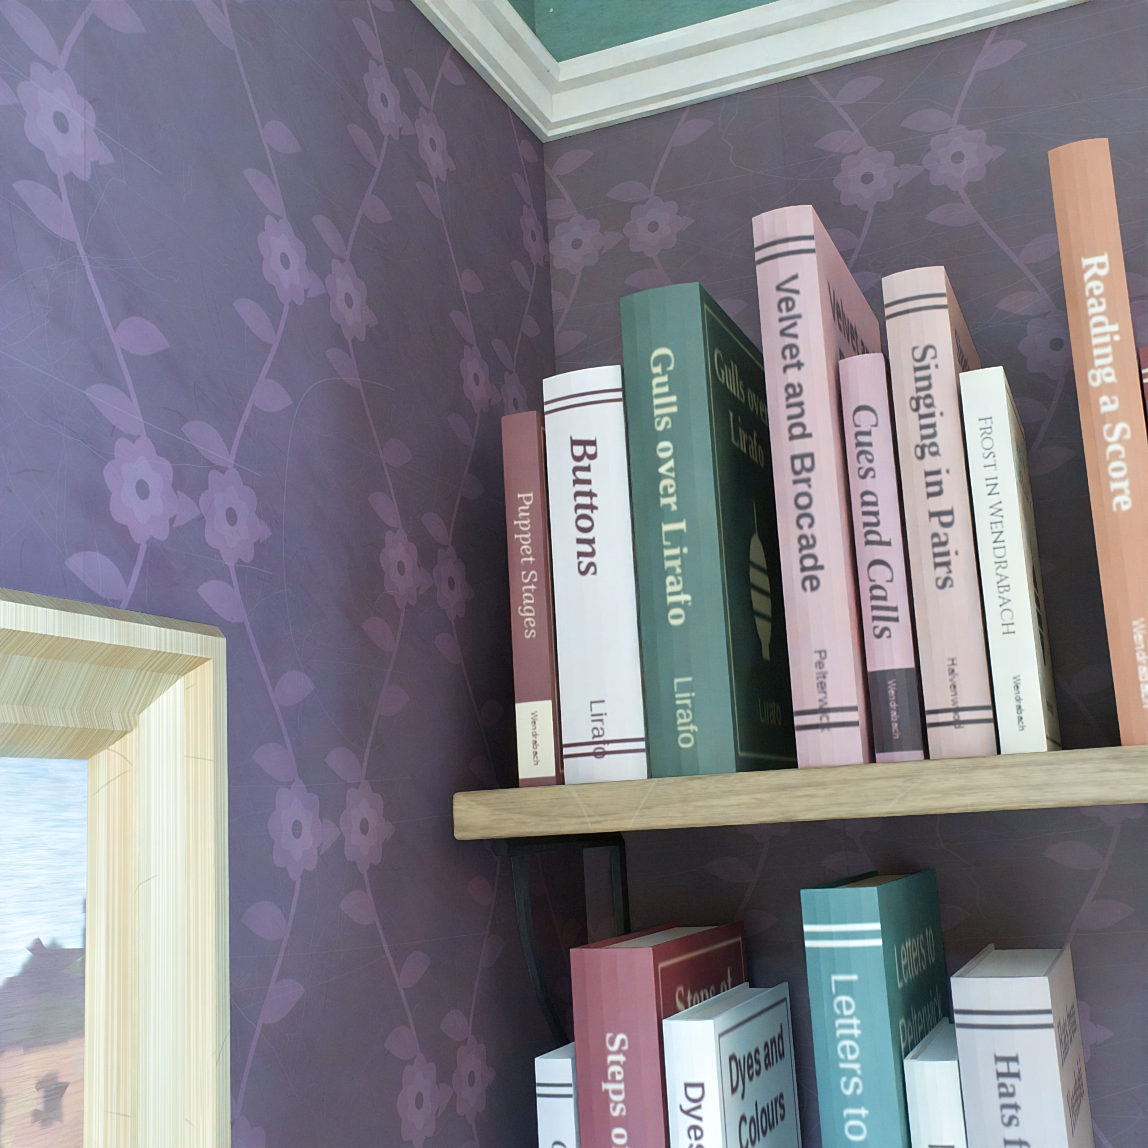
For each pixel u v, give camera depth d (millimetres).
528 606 724
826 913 634
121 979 463
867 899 630
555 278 964
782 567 668
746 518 747
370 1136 626
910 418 662
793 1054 789
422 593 734
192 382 570
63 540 490
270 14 662
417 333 765
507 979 773
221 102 615
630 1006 673
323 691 633
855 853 830
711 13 948
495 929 766
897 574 660
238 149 623
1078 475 813
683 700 680
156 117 570
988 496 640
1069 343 826
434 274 794
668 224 937
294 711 610
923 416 659
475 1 856
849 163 894
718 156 930
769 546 788
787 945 838
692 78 930
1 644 417
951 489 650
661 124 950
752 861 853
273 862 582
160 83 575
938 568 646
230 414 592
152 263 555
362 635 671
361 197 724
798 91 915
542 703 714
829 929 632
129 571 520
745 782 649
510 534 735
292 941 588
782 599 802
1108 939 772
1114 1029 764
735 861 857
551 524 732
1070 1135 614
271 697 595
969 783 611
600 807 675
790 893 842
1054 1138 597
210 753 496
